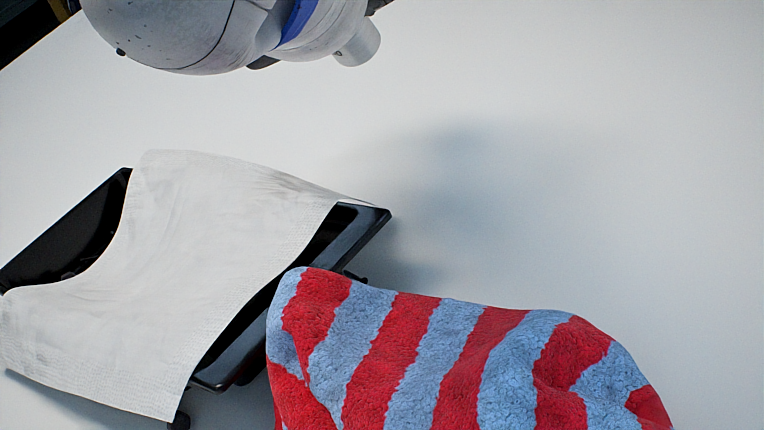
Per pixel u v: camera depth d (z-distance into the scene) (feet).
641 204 1.793
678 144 1.905
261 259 1.811
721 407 1.349
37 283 2.278
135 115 3.055
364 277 1.885
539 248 1.795
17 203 2.832
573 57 2.349
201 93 3.002
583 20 2.494
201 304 1.729
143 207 2.295
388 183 2.170
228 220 1.990
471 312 1.546
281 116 2.653
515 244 1.830
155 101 3.091
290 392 1.505
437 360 1.443
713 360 1.426
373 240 2.007
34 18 14.520
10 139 3.319
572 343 1.371
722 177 1.771
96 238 2.384
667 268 1.627
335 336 1.490
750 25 2.183
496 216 1.925
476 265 1.820
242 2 1.012
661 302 1.566
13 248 2.590
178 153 2.338
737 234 1.631
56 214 2.666
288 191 1.971
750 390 1.354
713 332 1.471
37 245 2.281
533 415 1.256
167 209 2.212
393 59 2.701
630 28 2.371
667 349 1.479
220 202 2.064
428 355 1.462
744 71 2.035
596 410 1.281
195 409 1.761
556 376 1.352
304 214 1.859
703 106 1.982
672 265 1.628
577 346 1.373
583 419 1.272
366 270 1.930
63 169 2.912
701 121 1.941
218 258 1.892
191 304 1.754
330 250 1.723
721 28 2.218
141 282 2.020
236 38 1.042
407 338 1.506
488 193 2.000
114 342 1.730
